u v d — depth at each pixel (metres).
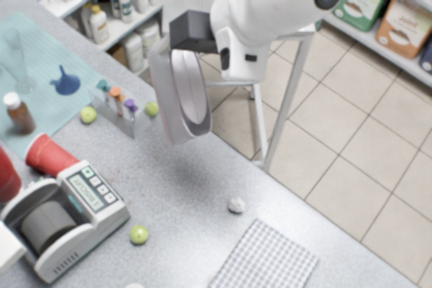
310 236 0.854
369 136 2.051
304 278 0.738
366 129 2.070
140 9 1.766
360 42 2.363
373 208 1.863
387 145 2.031
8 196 0.822
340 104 2.137
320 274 0.816
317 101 2.139
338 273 0.818
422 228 1.824
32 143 0.840
